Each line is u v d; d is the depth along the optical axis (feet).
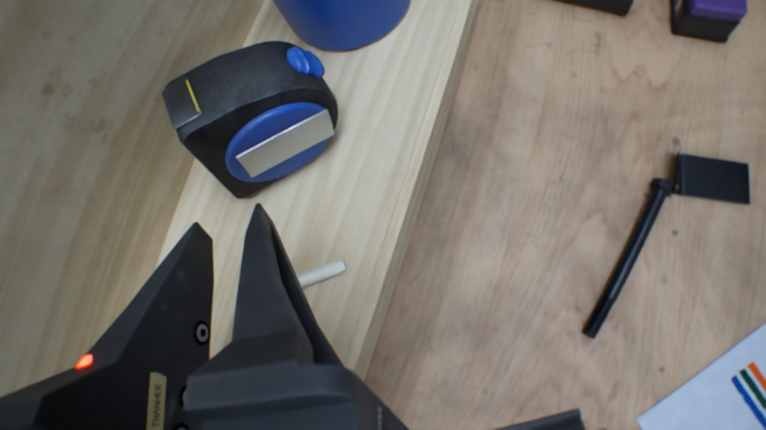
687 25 1.506
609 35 1.653
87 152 0.567
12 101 0.441
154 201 0.731
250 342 0.278
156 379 0.348
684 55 1.564
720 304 1.345
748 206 1.389
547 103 1.650
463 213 1.629
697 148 1.479
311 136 0.647
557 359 1.442
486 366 1.491
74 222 0.574
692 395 1.297
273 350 0.245
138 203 0.694
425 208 1.665
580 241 1.513
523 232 1.566
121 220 0.666
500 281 1.547
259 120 0.557
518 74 1.702
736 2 1.362
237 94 0.530
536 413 1.416
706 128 1.485
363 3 0.661
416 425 1.495
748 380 1.263
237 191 0.695
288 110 0.569
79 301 0.612
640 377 1.360
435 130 0.696
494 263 1.565
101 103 0.567
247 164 0.620
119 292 0.695
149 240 0.742
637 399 1.345
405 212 0.651
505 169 1.631
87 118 0.552
